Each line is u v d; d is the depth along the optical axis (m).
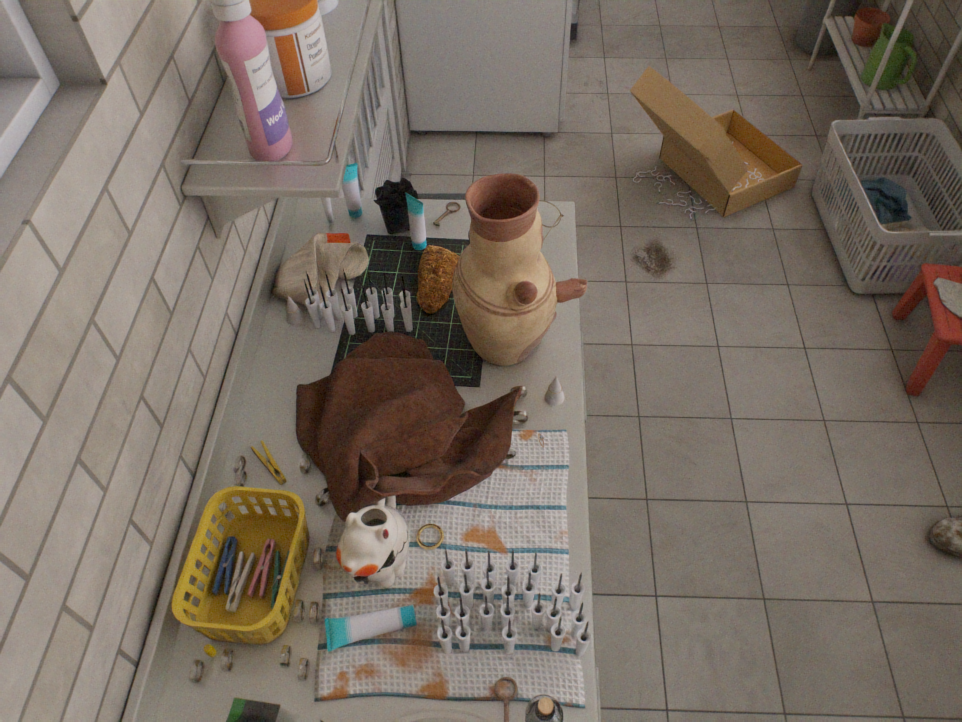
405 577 0.953
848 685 1.694
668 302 2.371
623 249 2.510
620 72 3.116
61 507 0.700
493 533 0.987
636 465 2.028
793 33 3.283
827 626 1.772
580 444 1.068
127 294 0.811
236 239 1.122
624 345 2.270
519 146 2.834
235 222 1.117
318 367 1.151
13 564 0.634
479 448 1.019
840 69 3.119
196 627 0.851
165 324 0.900
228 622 0.919
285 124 0.943
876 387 2.174
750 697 1.680
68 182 0.701
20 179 0.679
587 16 3.375
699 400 2.151
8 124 0.690
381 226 1.334
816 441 2.069
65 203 0.697
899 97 2.634
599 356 2.246
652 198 2.658
